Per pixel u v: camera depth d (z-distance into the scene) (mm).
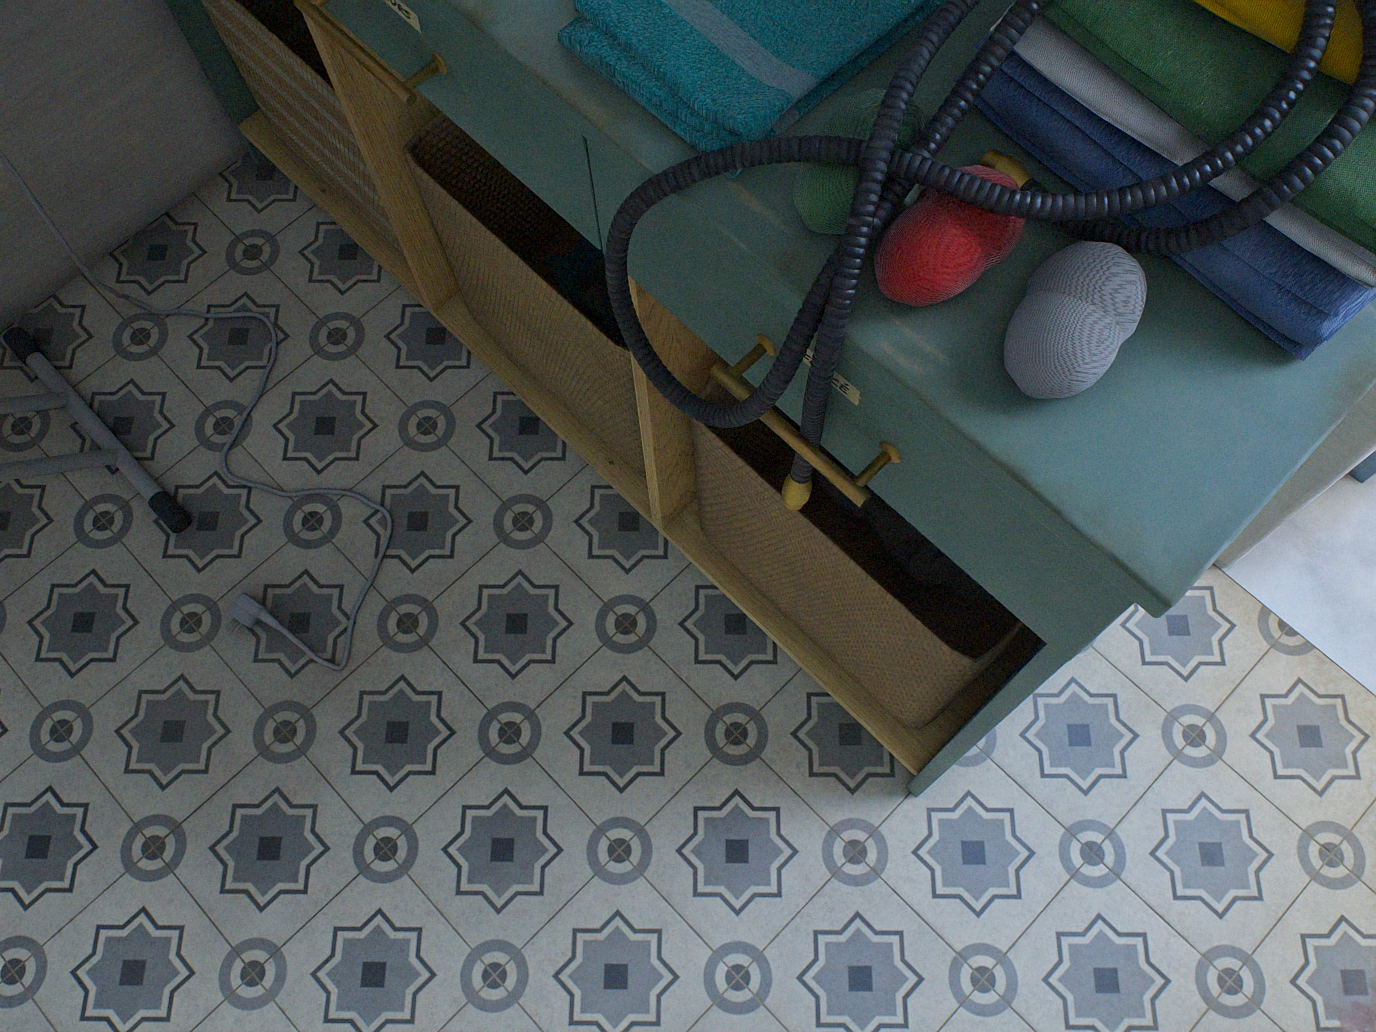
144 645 1543
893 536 1417
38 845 1453
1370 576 1549
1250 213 594
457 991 1385
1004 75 690
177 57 1619
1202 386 653
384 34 930
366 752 1488
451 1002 1381
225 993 1388
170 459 1640
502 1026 1370
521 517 1600
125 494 1622
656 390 1152
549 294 1230
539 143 846
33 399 1604
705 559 1469
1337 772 1459
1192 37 622
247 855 1445
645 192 703
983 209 635
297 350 1699
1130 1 631
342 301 1727
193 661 1534
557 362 1403
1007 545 729
